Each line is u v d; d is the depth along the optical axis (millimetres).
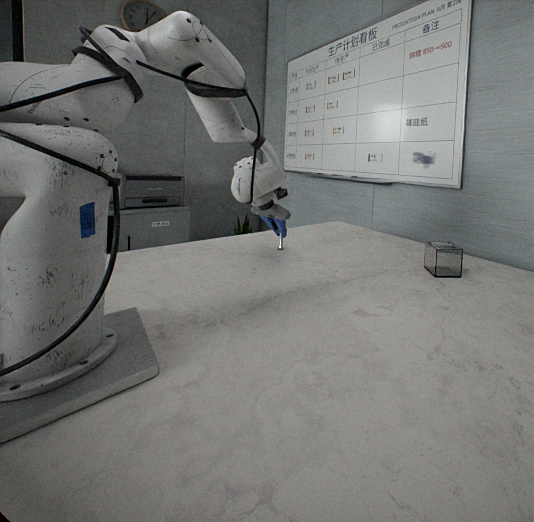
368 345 467
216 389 367
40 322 347
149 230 1862
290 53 2509
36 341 346
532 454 308
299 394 364
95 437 306
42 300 346
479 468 290
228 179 2660
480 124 1294
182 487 263
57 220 348
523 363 445
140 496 256
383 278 748
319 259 872
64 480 267
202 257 840
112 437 306
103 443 300
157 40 519
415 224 1543
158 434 309
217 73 579
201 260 816
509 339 504
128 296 595
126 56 457
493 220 1248
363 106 1822
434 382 395
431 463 291
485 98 1280
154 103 2235
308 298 619
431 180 1459
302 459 288
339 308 582
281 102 2613
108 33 458
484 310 602
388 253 963
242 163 786
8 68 388
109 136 2065
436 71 1445
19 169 334
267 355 432
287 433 313
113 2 2048
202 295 610
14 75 385
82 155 355
